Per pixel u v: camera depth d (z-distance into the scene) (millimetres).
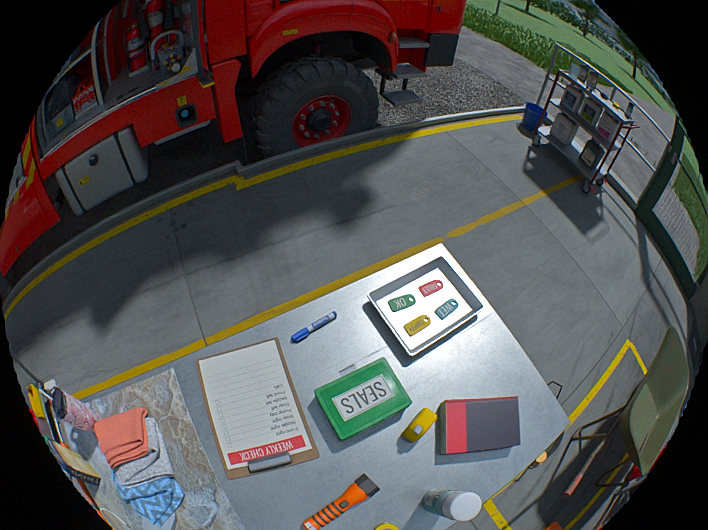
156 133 1852
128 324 1601
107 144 1671
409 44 2328
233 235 2008
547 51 8338
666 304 1942
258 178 2310
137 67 1764
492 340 860
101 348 1486
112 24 1280
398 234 2095
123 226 1998
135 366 1470
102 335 1533
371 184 2338
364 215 2165
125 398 674
